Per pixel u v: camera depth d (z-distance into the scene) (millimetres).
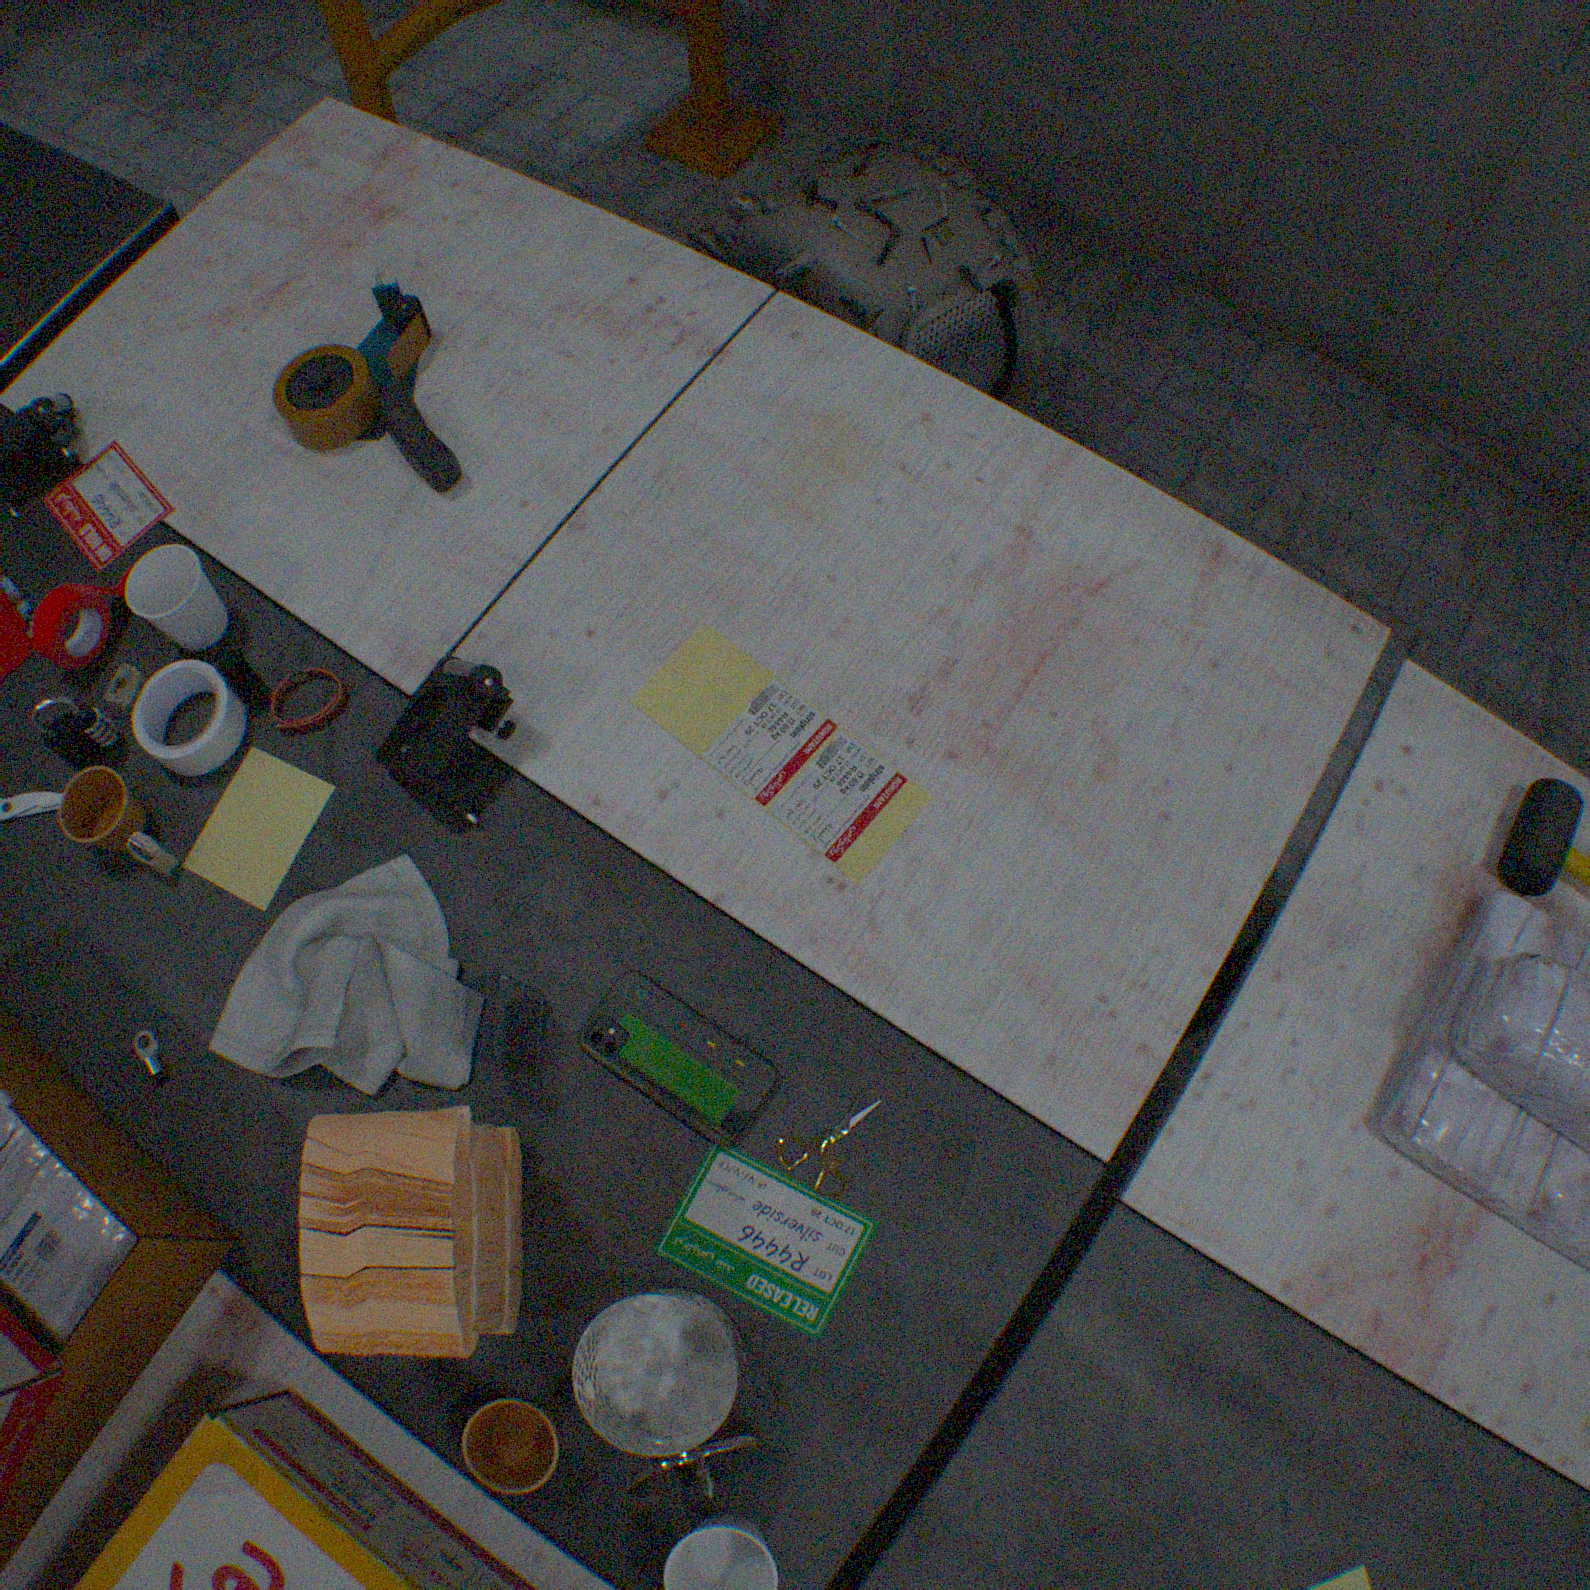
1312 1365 876
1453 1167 888
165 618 1049
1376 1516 827
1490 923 956
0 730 1106
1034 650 1105
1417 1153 905
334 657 1121
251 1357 898
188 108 2674
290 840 1056
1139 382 2253
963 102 2291
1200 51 1866
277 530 1175
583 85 2614
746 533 1155
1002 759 1068
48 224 1372
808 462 1183
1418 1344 876
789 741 1077
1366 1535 822
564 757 1078
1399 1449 846
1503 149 1649
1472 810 1039
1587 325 1802
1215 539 1144
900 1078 972
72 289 1322
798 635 1115
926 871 1033
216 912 1034
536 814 1060
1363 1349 878
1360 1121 945
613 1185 947
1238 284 2265
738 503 1168
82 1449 853
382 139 1387
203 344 1273
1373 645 1101
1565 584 2084
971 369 1874
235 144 2603
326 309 1282
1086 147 2208
